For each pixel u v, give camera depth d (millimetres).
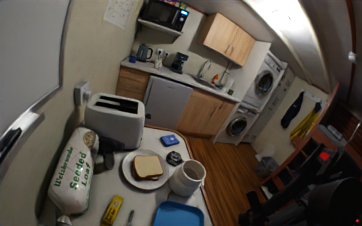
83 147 303
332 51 456
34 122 133
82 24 271
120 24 665
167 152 606
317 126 930
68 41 240
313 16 355
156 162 489
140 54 1411
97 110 379
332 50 448
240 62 1726
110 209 263
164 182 433
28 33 79
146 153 532
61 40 194
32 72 130
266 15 767
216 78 2005
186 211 366
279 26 804
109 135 438
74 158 256
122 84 1297
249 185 1505
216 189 1304
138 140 510
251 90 1726
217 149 2046
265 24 948
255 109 1909
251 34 1452
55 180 176
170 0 1126
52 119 258
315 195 76
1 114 58
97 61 543
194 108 1701
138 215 299
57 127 292
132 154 491
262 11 743
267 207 288
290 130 1813
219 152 1991
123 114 424
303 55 954
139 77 1304
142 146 574
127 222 263
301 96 1612
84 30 301
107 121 405
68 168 223
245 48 1607
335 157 86
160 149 605
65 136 355
